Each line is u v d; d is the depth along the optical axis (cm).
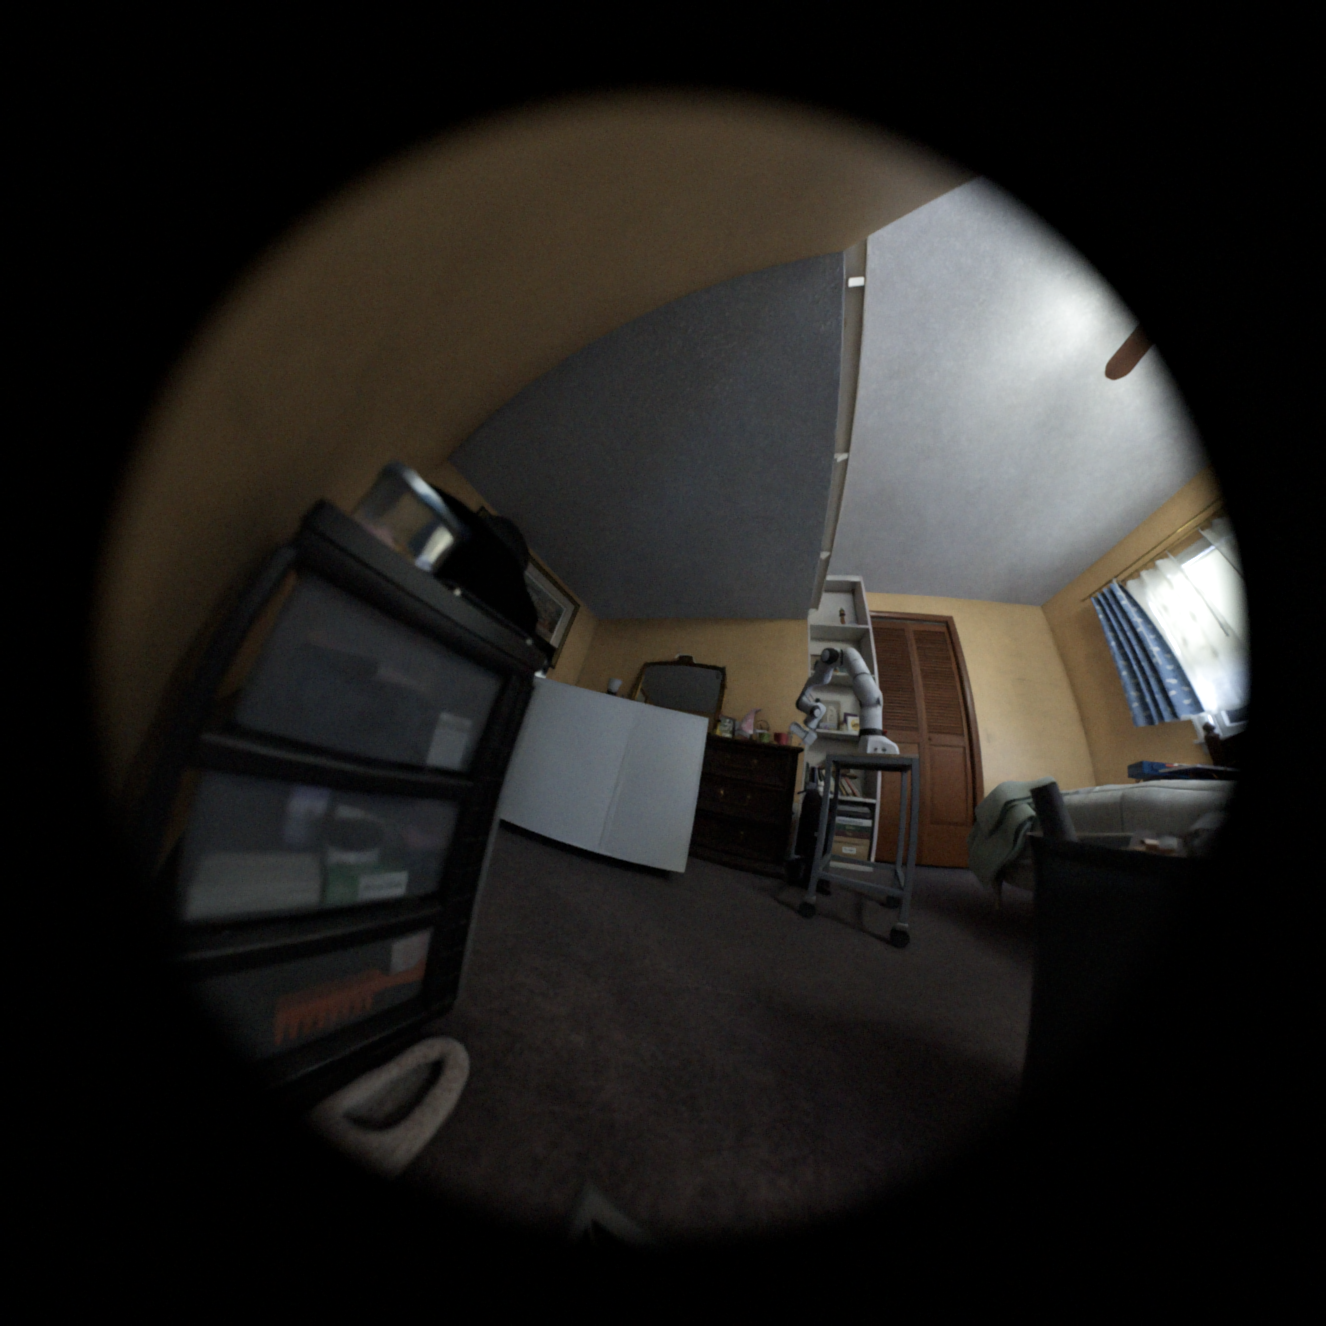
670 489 136.3
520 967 33.8
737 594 213.5
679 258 19.8
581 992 32.3
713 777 148.1
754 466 111.1
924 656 186.2
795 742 180.6
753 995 36.7
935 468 106.5
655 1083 17.2
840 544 191.9
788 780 134.3
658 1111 13.3
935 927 55.0
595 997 31.9
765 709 199.9
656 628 275.8
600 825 100.1
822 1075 17.1
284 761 10.5
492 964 31.9
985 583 157.3
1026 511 93.0
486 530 27.0
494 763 31.3
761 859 119.4
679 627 265.4
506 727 33.3
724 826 136.8
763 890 96.6
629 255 14.8
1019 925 41.4
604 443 114.7
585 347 70.6
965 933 47.1
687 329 61.4
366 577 16.2
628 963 43.6
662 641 265.6
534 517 174.3
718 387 80.4
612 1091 15.3
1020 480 81.6
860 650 210.6
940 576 175.7
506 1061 15.7
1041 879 15.4
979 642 163.9
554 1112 11.2
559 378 83.4
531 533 191.8
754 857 121.2
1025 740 119.2
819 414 78.7
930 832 132.9
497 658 31.3
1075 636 106.1
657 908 71.9
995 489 95.3
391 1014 12.7
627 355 73.2
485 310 12.8
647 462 122.3
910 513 141.2
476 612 27.5
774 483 116.6
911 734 168.1
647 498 145.4
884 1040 20.8
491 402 64.3
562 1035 22.4
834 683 204.8
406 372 13.4
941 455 98.1
